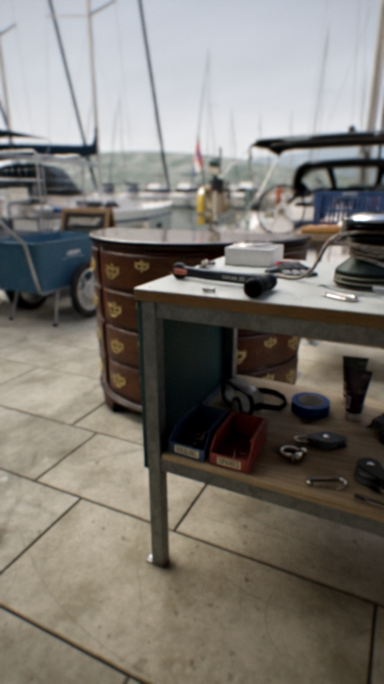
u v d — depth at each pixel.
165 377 1.229
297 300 0.920
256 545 1.385
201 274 1.101
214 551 1.363
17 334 3.454
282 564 1.314
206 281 1.119
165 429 1.184
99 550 1.368
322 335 0.888
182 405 1.363
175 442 1.158
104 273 1.999
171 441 1.162
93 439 1.983
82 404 2.309
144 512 1.530
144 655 1.057
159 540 1.274
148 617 1.152
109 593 1.221
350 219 0.995
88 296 3.866
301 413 1.352
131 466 1.787
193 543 1.394
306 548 1.373
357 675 1.012
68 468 1.775
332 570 1.293
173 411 1.309
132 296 1.904
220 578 1.267
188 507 1.554
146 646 1.078
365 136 7.480
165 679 1.005
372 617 1.151
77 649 1.076
